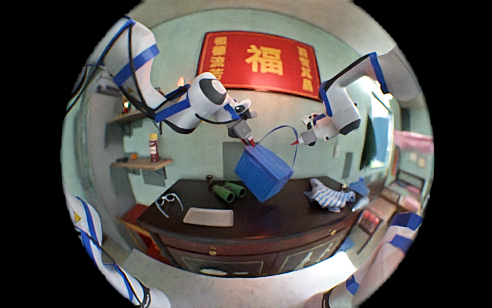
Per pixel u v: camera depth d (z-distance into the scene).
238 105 0.319
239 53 0.614
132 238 0.542
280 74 0.672
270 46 0.611
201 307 0.103
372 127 0.755
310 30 0.568
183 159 0.750
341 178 0.919
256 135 0.762
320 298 0.086
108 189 0.430
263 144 0.778
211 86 0.219
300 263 0.460
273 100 0.722
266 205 0.510
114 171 0.534
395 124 0.932
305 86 0.702
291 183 0.754
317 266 0.257
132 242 0.515
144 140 0.685
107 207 0.369
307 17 0.449
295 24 0.550
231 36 0.566
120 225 0.455
